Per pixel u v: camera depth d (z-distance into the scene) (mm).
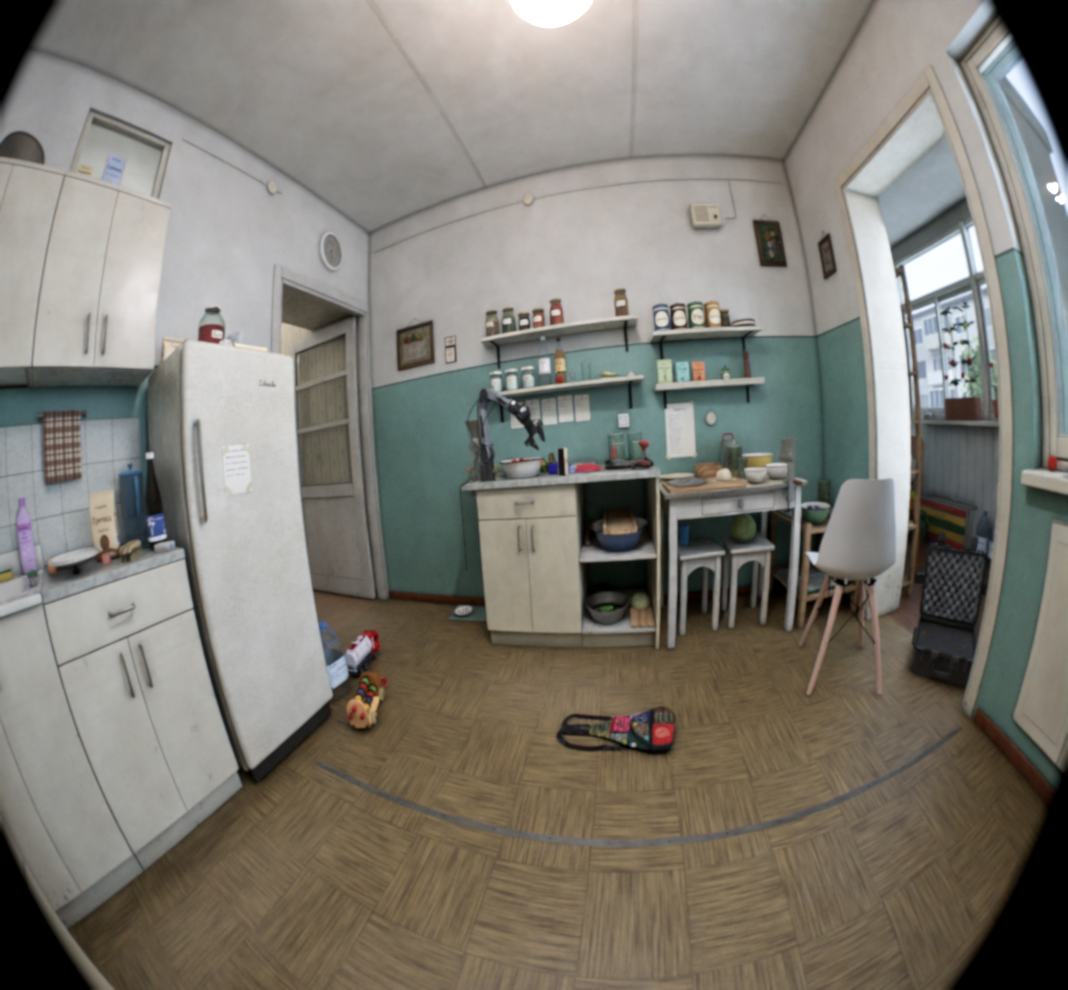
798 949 317
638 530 1932
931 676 752
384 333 2804
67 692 291
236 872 566
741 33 1021
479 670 1887
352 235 2561
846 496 1053
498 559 2058
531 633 2091
